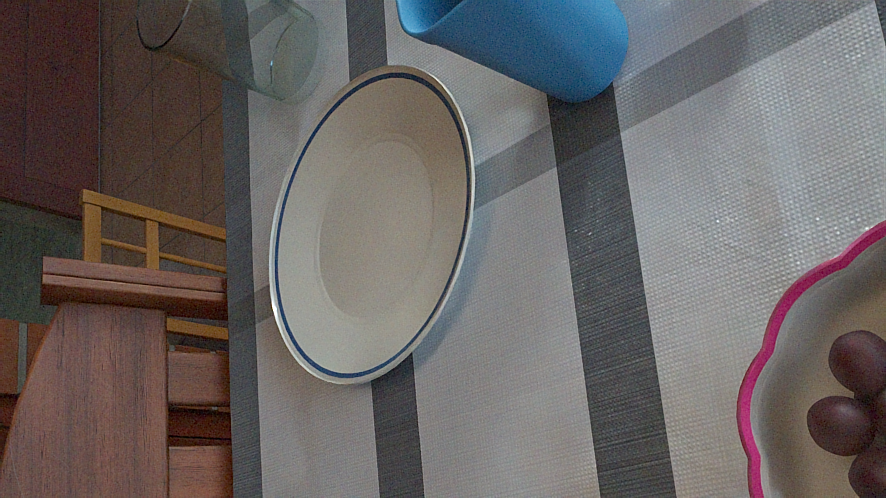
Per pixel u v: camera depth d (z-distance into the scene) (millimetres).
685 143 340
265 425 533
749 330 314
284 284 509
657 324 341
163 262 1510
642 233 351
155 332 586
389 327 443
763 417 264
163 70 2543
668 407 334
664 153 347
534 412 381
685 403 329
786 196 309
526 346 389
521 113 405
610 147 366
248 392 550
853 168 293
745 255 317
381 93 462
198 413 1373
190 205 2336
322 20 533
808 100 306
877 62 291
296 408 511
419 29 319
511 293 398
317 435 493
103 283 548
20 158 2604
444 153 425
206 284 591
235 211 585
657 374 339
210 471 590
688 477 325
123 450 554
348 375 454
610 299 358
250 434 543
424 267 432
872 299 261
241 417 553
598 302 363
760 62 321
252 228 567
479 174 421
